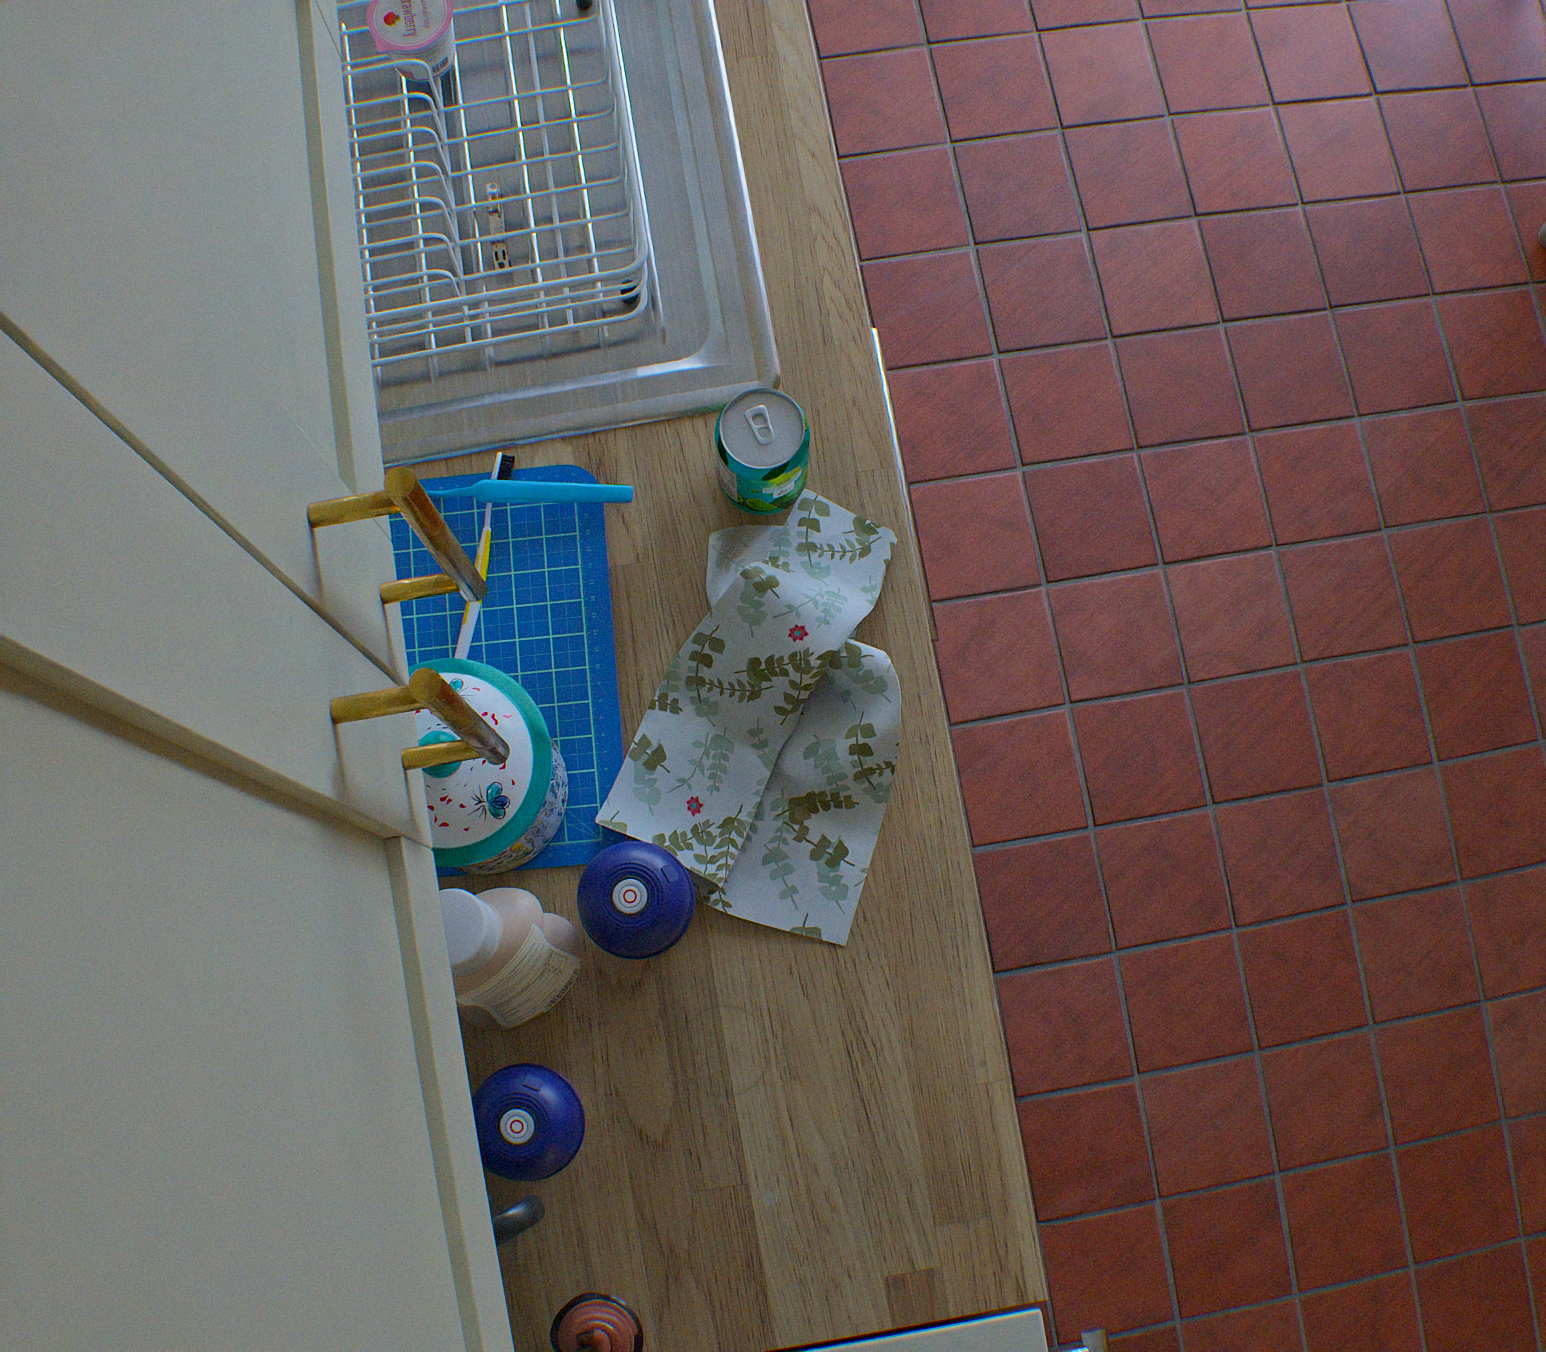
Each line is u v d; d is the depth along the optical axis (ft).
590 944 4.261
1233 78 7.905
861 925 4.272
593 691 4.358
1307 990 7.198
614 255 4.574
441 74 4.571
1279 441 7.601
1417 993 7.198
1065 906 7.254
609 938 3.945
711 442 4.474
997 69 7.896
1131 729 7.382
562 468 4.453
